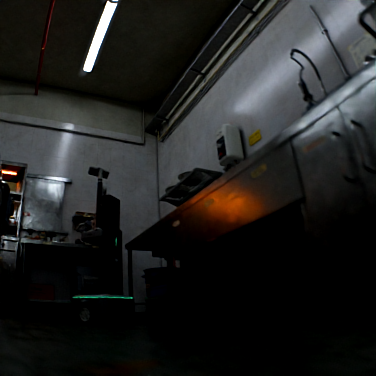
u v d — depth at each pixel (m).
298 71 2.308
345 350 0.445
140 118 5.057
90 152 4.391
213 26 3.692
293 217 1.538
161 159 4.748
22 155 3.870
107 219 2.895
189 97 4.132
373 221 0.928
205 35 3.835
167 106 4.425
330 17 1.992
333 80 1.971
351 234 0.999
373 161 0.950
